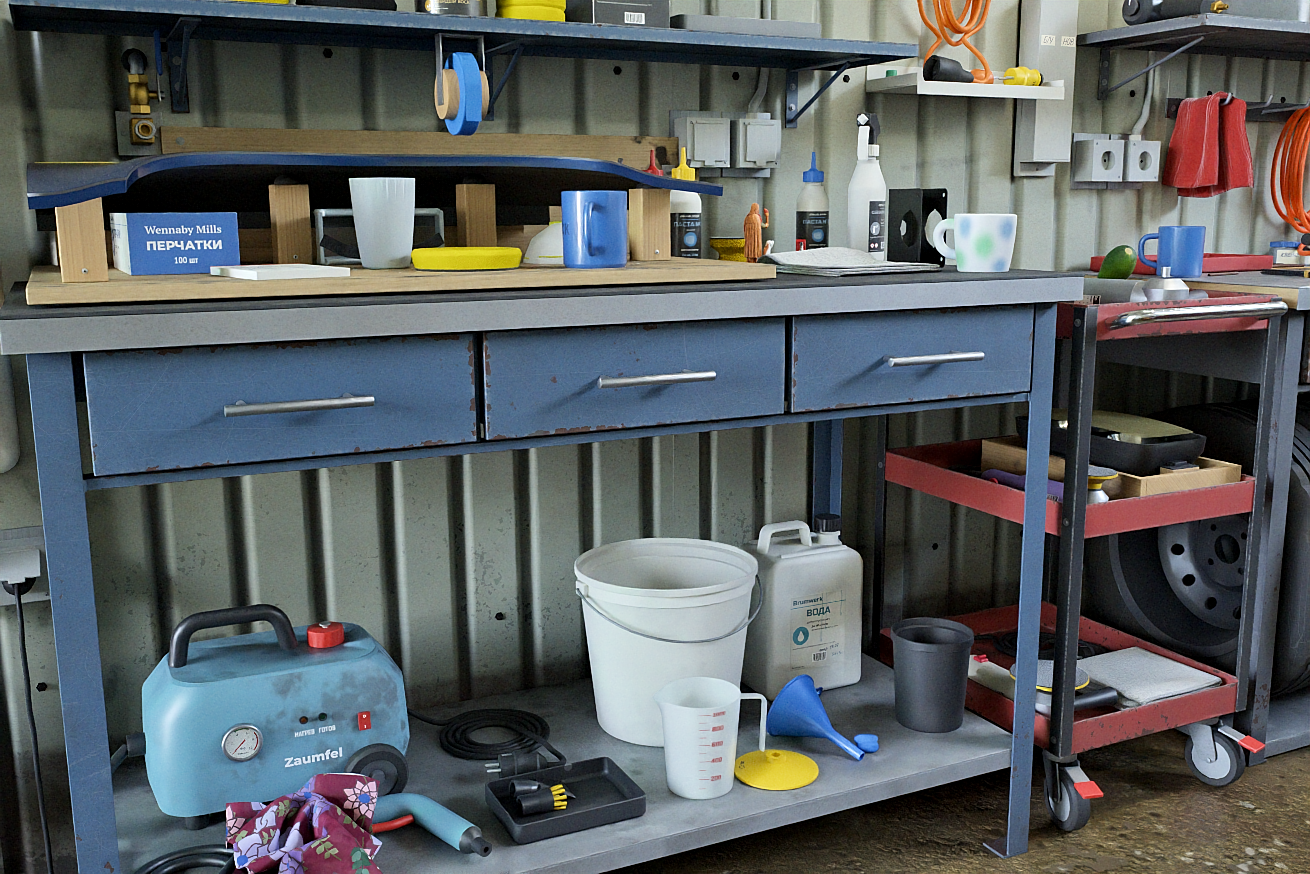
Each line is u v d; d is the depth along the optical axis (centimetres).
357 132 182.9
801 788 174.8
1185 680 212.5
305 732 165.3
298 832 152.1
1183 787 212.9
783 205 219.1
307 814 154.9
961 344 168.6
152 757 161.0
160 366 124.1
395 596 200.6
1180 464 202.6
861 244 206.2
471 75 165.4
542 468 207.0
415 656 202.6
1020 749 187.5
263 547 188.8
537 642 212.3
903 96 226.4
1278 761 222.7
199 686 160.9
